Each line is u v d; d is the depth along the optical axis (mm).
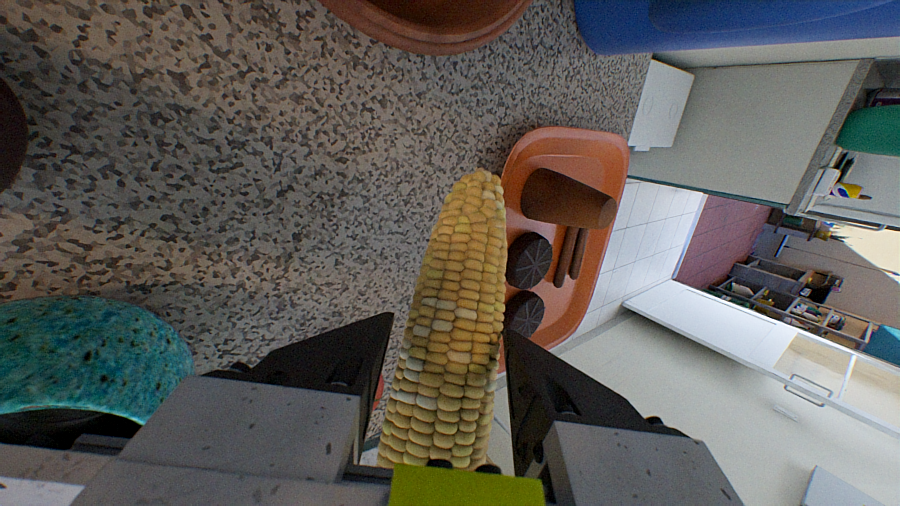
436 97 237
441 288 141
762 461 1804
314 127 197
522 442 107
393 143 230
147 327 146
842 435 2014
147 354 135
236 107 172
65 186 147
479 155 279
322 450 71
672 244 3260
